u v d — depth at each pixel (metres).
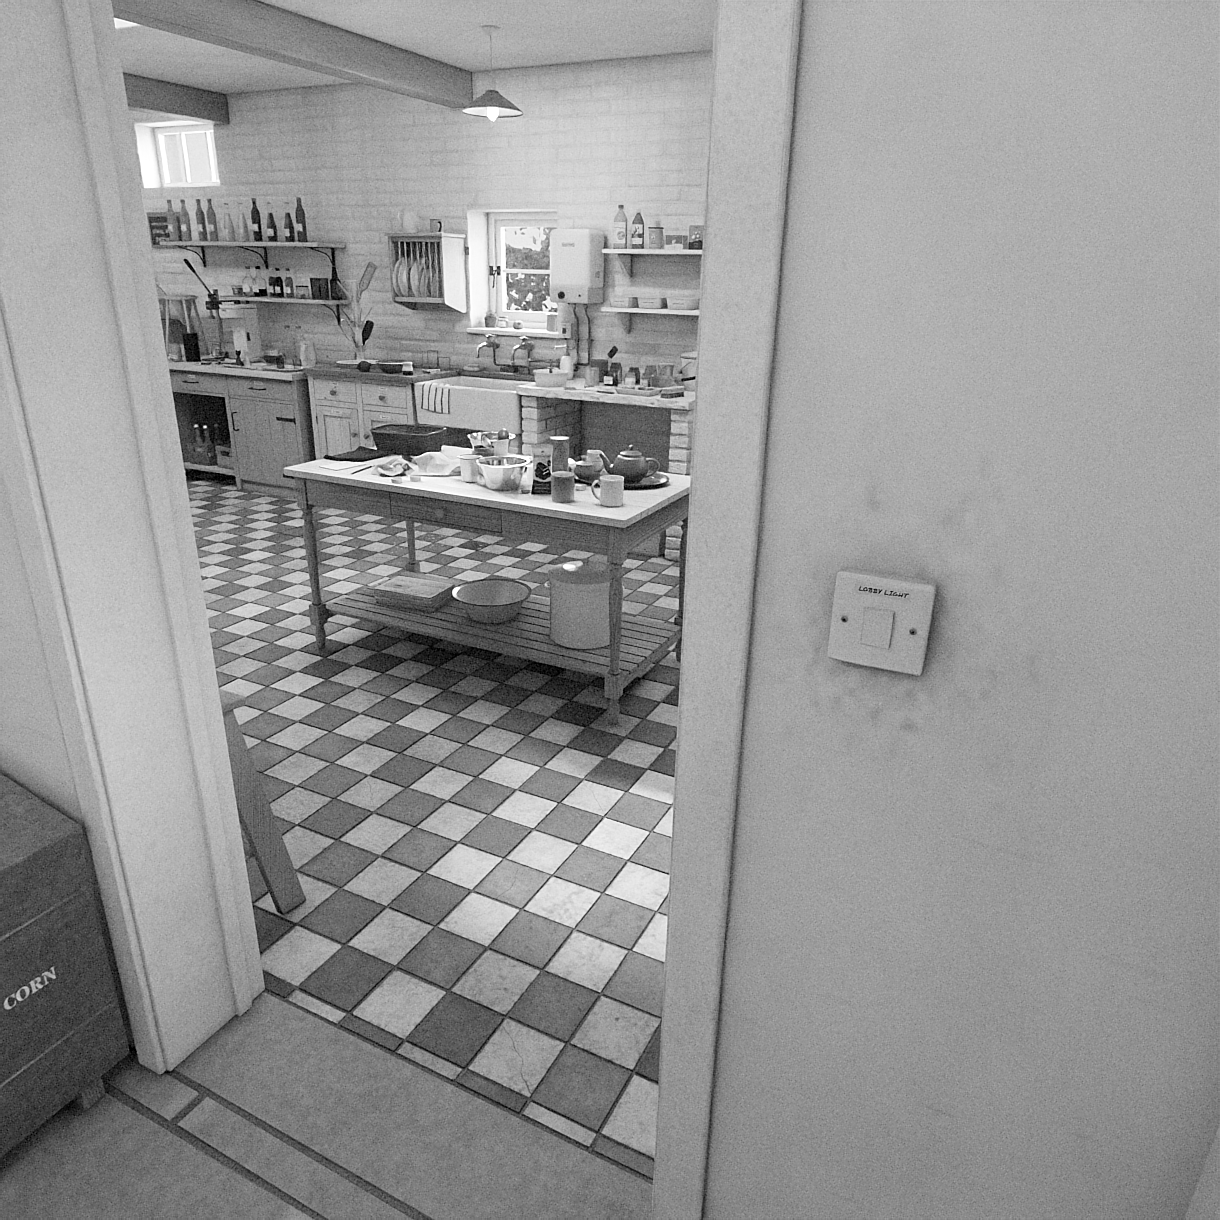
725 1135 1.128
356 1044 1.866
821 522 0.820
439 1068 1.814
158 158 6.693
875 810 0.888
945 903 0.885
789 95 0.708
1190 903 0.777
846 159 0.716
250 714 3.214
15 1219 1.514
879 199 0.714
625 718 3.238
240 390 6.029
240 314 6.159
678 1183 1.174
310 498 3.512
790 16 0.688
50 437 1.353
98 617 1.476
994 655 0.786
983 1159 0.960
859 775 0.883
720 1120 1.124
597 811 2.681
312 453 6.039
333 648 3.777
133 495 1.493
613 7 3.845
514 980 2.040
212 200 6.378
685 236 4.814
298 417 5.863
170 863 1.700
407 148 5.534
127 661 1.539
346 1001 1.973
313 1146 1.649
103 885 1.639
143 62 5.103
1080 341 0.682
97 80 1.309
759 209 0.743
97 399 1.408
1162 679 0.731
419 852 2.478
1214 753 0.730
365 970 2.061
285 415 5.913
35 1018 1.564
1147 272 0.650
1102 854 0.798
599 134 4.960
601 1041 1.884
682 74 4.662
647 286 5.109
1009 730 0.801
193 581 1.632
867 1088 1.002
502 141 5.234
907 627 0.788
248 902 1.904
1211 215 0.623
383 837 2.539
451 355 5.868
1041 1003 0.871
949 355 0.727
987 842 0.844
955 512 0.763
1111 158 0.638
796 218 0.747
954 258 0.703
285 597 4.341
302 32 4.079
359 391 5.617
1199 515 0.682
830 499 0.809
